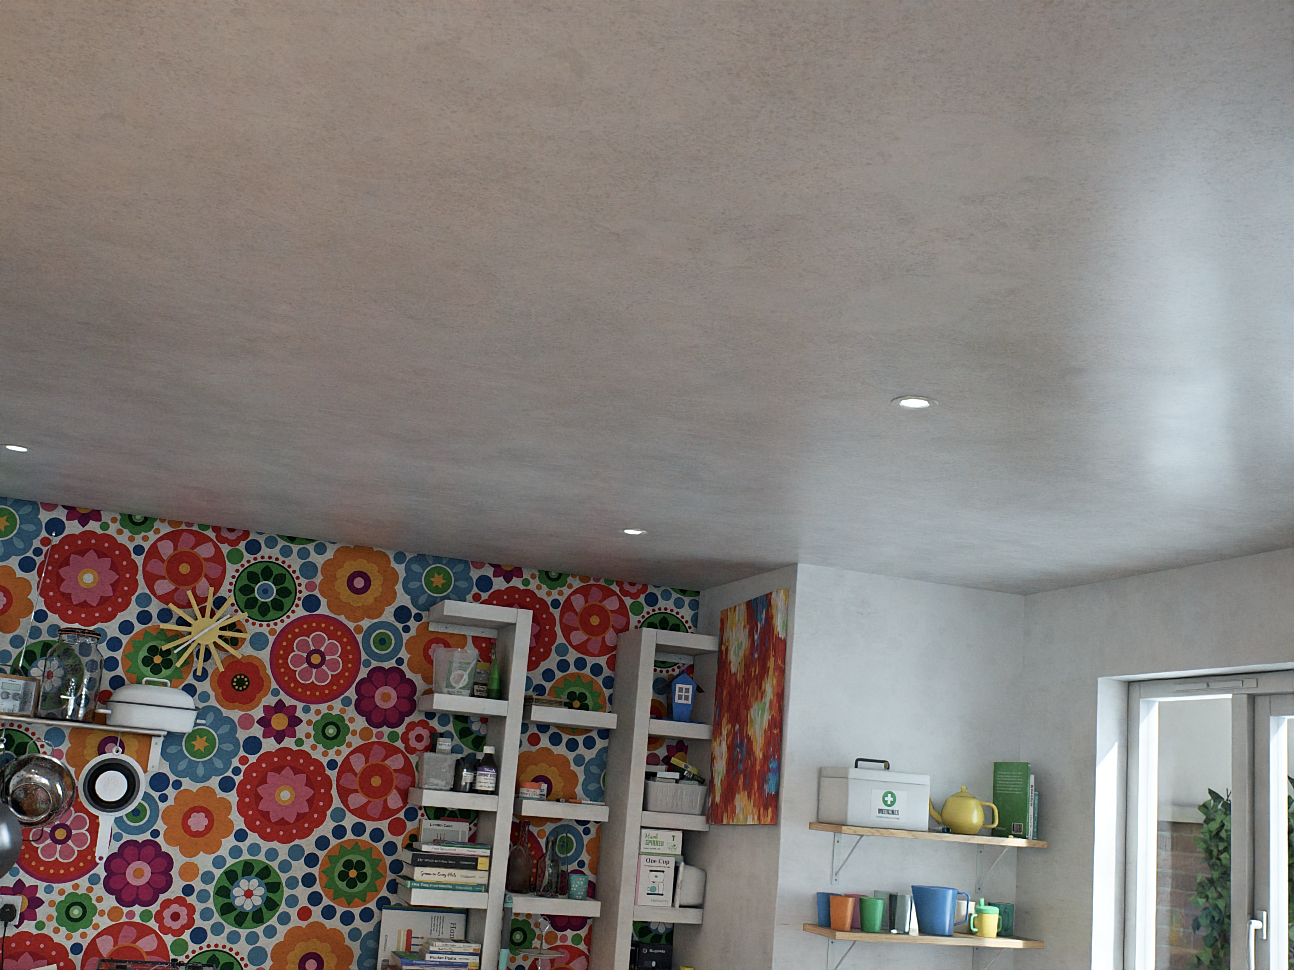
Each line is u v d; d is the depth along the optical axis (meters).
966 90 1.429
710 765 4.671
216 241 2.031
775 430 2.813
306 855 4.505
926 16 1.301
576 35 1.388
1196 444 2.651
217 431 3.236
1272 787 3.624
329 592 4.678
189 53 1.485
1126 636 4.073
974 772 4.425
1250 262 1.791
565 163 1.680
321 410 2.961
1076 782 4.193
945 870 4.330
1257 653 3.562
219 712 4.492
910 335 2.183
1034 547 3.783
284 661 4.589
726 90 1.472
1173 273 1.849
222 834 4.430
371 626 4.705
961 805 4.207
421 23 1.389
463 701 4.488
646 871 4.596
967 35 1.327
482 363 2.526
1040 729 4.408
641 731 4.671
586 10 1.341
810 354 2.318
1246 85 1.368
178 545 4.540
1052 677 4.389
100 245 2.085
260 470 3.637
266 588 4.611
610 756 4.865
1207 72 1.352
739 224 1.816
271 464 3.550
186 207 1.912
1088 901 4.052
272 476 3.701
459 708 4.480
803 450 2.953
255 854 4.453
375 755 4.635
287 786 4.523
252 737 4.513
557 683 4.888
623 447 3.060
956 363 2.299
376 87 1.529
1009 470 2.972
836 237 1.831
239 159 1.743
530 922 4.710
